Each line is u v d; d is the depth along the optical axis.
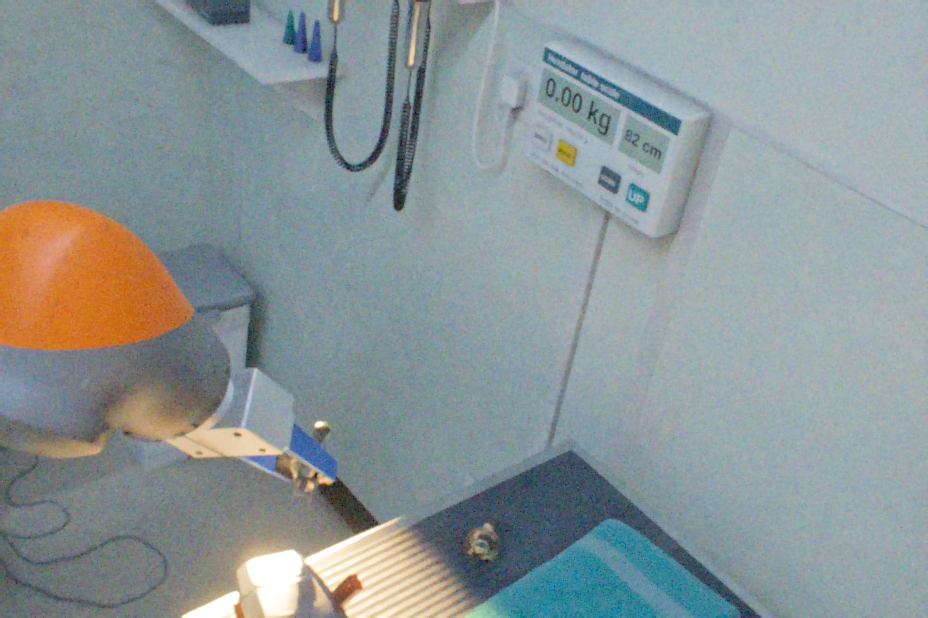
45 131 2.054
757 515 1.316
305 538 2.232
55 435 0.628
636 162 1.242
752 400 1.271
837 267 1.124
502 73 1.473
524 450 1.683
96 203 2.217
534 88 1.416
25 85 1.978
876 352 1.114
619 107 1.240
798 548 1.277
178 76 2.184
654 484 1.455
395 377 1.952
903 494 1.136
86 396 0.634
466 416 1.793
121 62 2.082
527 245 1.534
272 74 1.698
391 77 1.619
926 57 0.984
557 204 1.456
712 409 1.328
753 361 1.253
